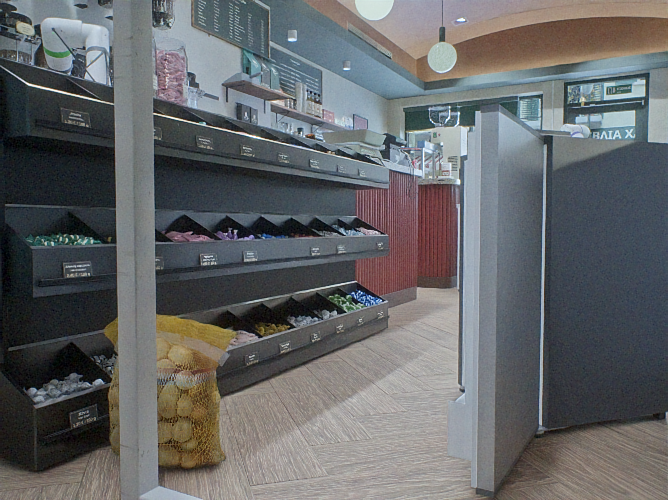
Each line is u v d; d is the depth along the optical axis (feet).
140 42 2.175
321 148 8.372
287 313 7.833
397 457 4.299
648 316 5.010
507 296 3.677
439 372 6.793
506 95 26.017
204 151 5.352
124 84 2.166
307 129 21.944
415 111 28.563
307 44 19.972
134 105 2.155
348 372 6.789
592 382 4.832
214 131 5.532
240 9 15.297
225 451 4.411
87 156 4.986
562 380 4.725
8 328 4.392
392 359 7.451
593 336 4.815
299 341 7.015
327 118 22.088
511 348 3.806
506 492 3.736
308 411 5.362
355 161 8.285
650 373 5.047
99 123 4.356
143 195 2.204
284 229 7.721
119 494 3.704
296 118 20.982
